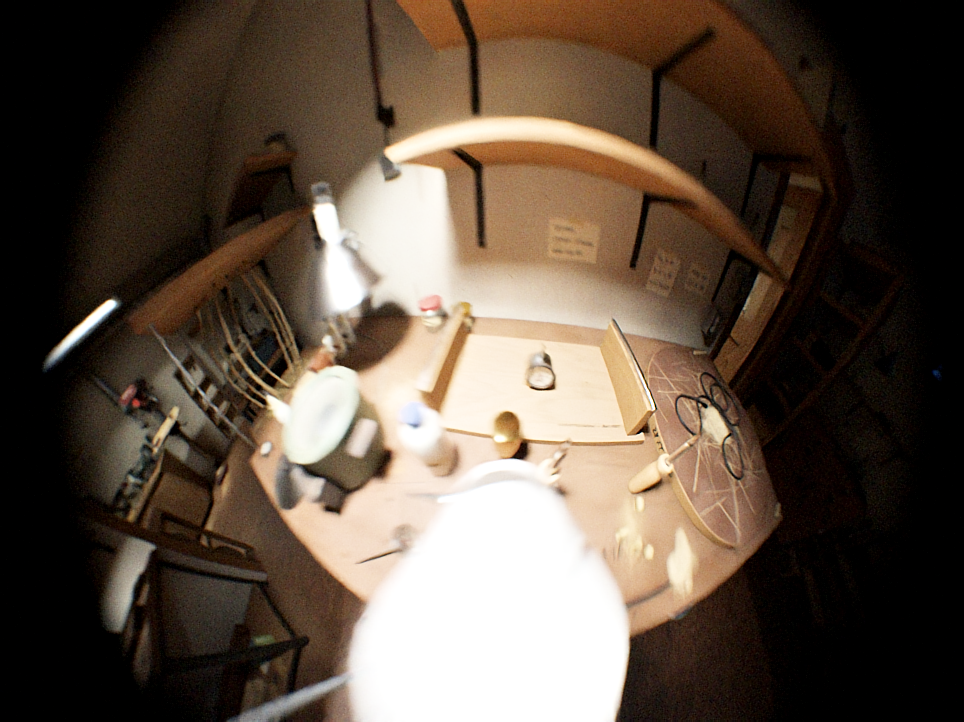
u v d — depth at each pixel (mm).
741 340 542
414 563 190
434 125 271
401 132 275
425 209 426
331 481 210
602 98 165
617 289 479
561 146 173
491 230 451
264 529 462
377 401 397
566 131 140
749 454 151
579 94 177
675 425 283
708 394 317
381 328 611
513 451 269
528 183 358
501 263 508
